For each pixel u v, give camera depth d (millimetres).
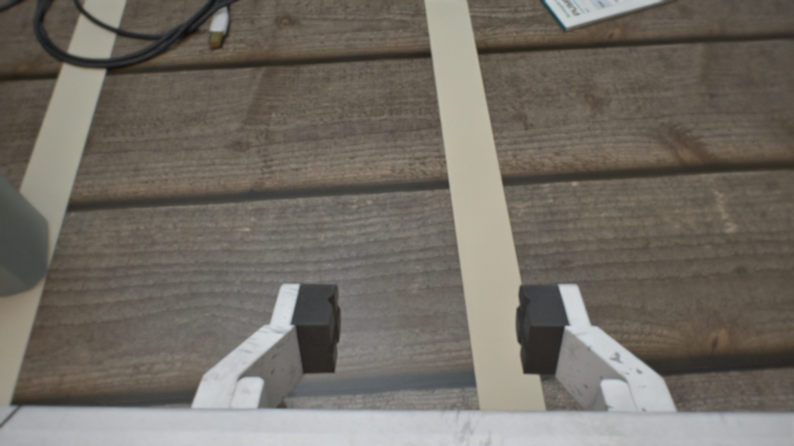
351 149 460
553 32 529
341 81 500
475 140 463
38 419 112
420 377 363
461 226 421
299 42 527
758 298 388
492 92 491
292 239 418
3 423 111
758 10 540
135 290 398
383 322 383
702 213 424
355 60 513
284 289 154
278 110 484
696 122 470
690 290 392
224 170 451
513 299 390
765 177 440
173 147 464
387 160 454
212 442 107
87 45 529
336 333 160
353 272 403
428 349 373
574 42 521
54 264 410
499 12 544
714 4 546
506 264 404
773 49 513
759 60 506
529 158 453
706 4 546
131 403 357
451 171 447
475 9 547
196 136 470
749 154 452
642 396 123
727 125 467
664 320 381
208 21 544
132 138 470
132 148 464
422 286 396
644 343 373
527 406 353
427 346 374
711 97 484
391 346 374
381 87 496
